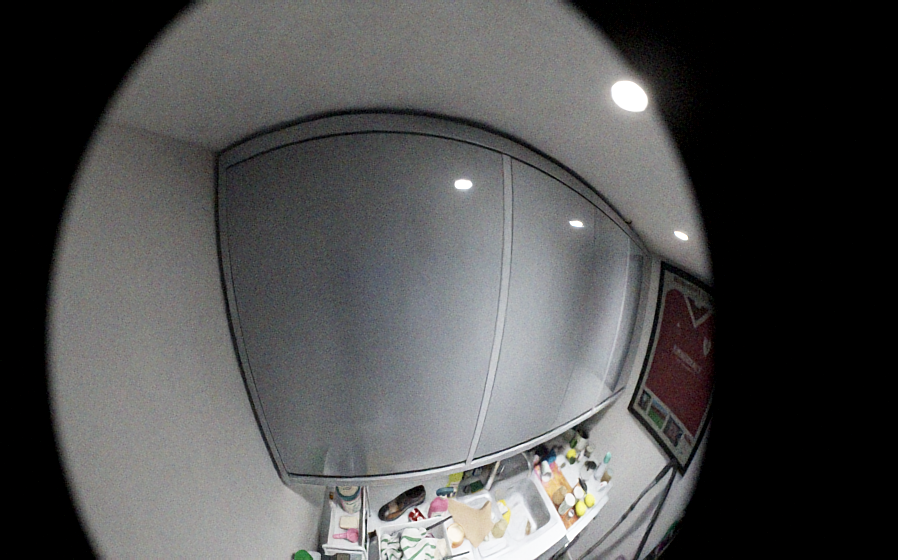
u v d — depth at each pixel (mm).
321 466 528
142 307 147
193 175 211
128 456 91
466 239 352
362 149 288
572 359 475
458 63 137
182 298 238
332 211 323
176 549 116
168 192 161
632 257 353
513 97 165
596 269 375
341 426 478
